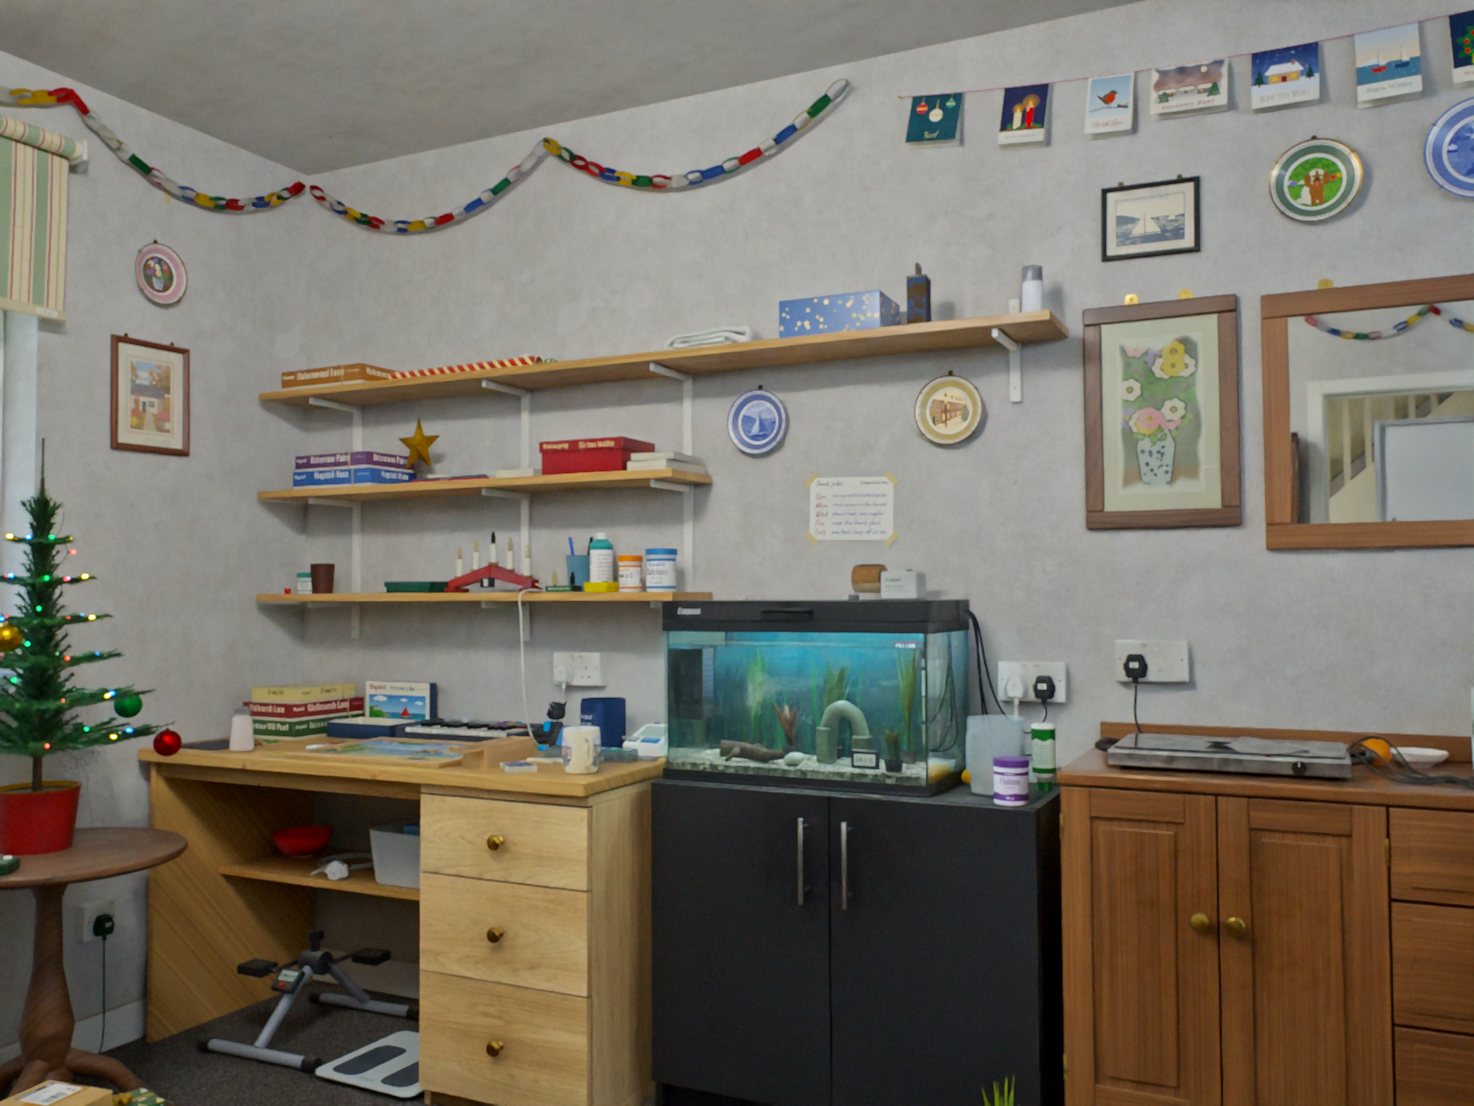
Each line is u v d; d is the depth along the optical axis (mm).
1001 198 2737
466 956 2616
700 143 3084
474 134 3354
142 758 3054
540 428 3272
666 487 2944
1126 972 2141
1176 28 2582
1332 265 2435
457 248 3418
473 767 2699
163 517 3195
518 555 3290
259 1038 2933
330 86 3034
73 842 2586
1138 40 2616
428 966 2661
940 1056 2319
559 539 3233
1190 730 2491
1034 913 2250
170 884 3108
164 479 3200
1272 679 2458
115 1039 3020
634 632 3121
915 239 2823
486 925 2596
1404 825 1959
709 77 2991
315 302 3649
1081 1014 2171
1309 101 2456
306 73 2958
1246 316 2502
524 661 3269
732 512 3009
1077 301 2655
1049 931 2332
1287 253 2472
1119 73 2616
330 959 3113
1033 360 2693
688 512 3048
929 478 2789
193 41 2784
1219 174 2535
